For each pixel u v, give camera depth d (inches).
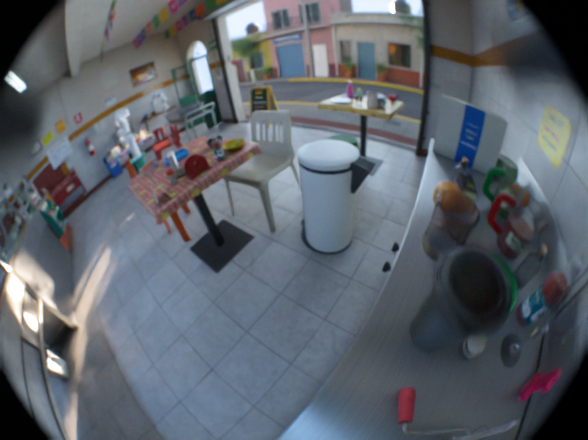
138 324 45.65
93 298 51.95
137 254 66.51
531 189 12.42
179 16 90.60
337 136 72.81
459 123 17.08
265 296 50.73
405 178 79.26
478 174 18.02
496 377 4.92
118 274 59.98
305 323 44.47
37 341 16.26
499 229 10.68
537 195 10.93
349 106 63.70
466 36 36.83
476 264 5.66
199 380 35.34
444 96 16.77
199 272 58.13
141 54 109.74
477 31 26.50
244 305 49.40
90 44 49.98
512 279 7.15
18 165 49.41
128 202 98.08
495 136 14.13
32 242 35.41
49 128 68.75
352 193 45.52
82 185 115.98
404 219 63.02
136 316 47.57
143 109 142.45
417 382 6.79
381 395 6.84
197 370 37.17
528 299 5.99
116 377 32.25
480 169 18.01
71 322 39.96
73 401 19.76
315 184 43.17
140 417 25.23
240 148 44.82
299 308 47.40
